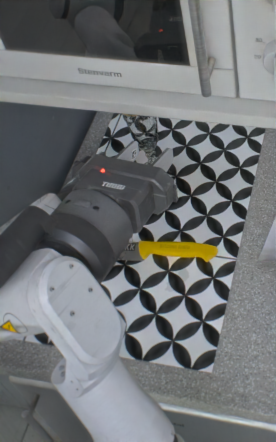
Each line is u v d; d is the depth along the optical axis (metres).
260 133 1.331
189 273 1.127
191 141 1.332
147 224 1.203
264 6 0.676
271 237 1.165
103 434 0.632
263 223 1.187
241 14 0.690
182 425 1.092
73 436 1.302
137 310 1.089
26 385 1.100
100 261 0.646
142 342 1.051
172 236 1.181
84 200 0.672
